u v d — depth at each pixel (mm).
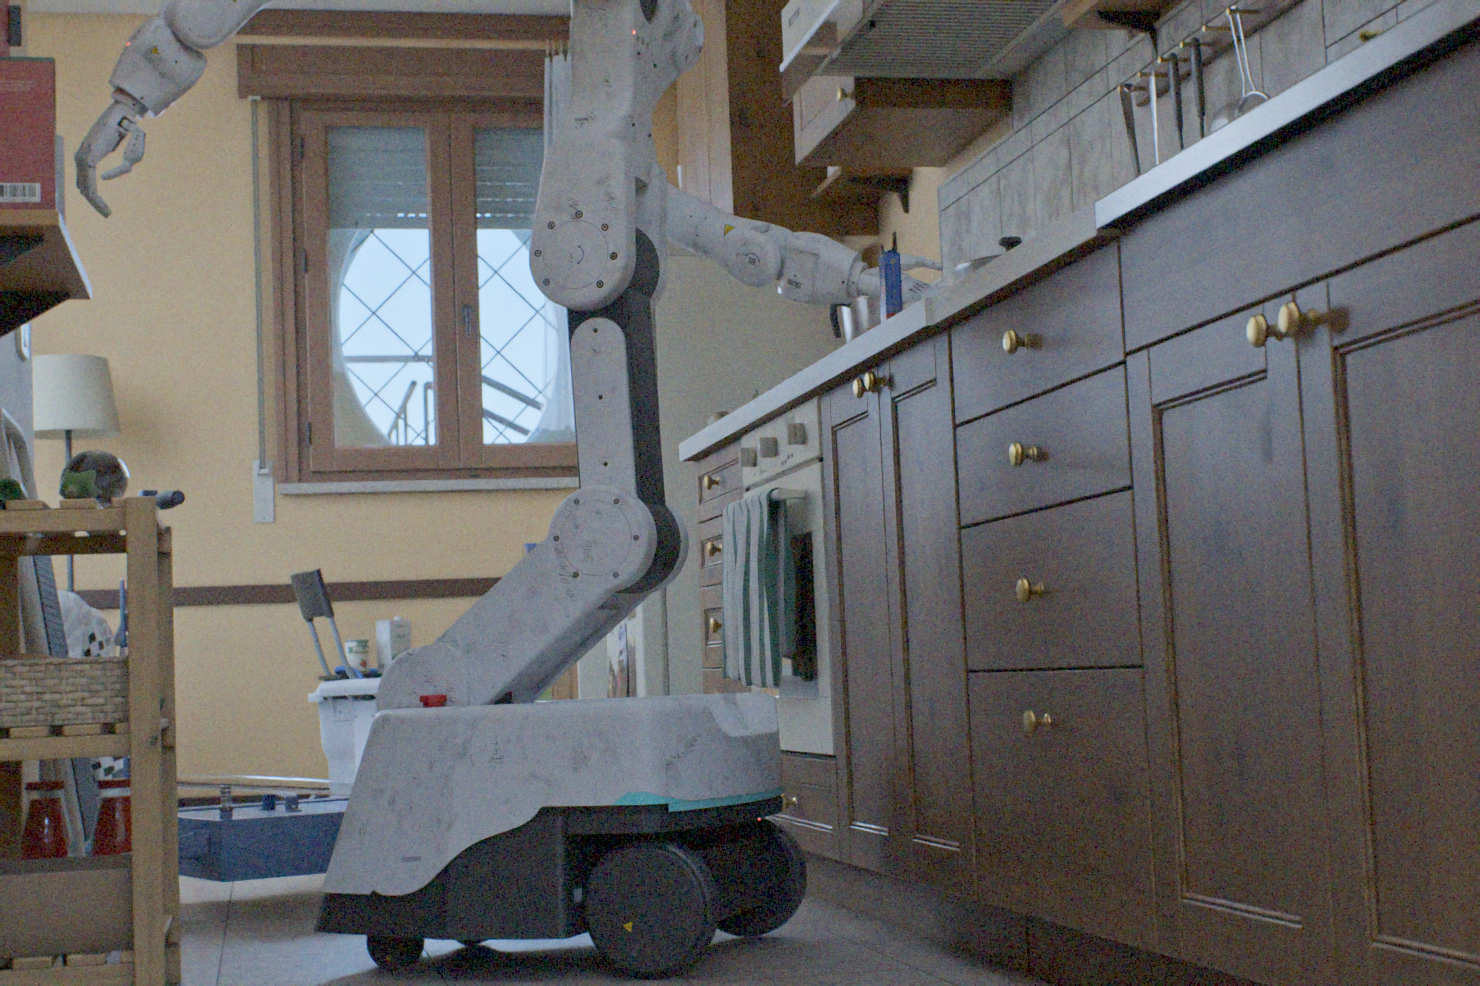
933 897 3319
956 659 2965
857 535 3466
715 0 5476
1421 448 1786
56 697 2782
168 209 7510
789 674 4144
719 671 4507
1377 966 1864
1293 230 1983
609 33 3318
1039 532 2647
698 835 3229
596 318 3300
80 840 3313
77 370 7031
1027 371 2675
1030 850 2704
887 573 3287
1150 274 2302
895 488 3234
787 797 3972
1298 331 1938
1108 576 2435
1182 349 2227
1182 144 3530
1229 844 2160
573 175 3289
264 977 3223
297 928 3869
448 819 3110
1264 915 2080
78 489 2816
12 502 2747
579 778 3043
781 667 3739
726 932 3465
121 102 3101
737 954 3264
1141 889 2363
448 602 7590
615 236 3263
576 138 3293
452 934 3062
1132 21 3694
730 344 5323
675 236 3482
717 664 4525
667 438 5271
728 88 5348
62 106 7467
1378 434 1854
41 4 7403
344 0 7494
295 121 7625
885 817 3346
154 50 3096
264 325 7543
